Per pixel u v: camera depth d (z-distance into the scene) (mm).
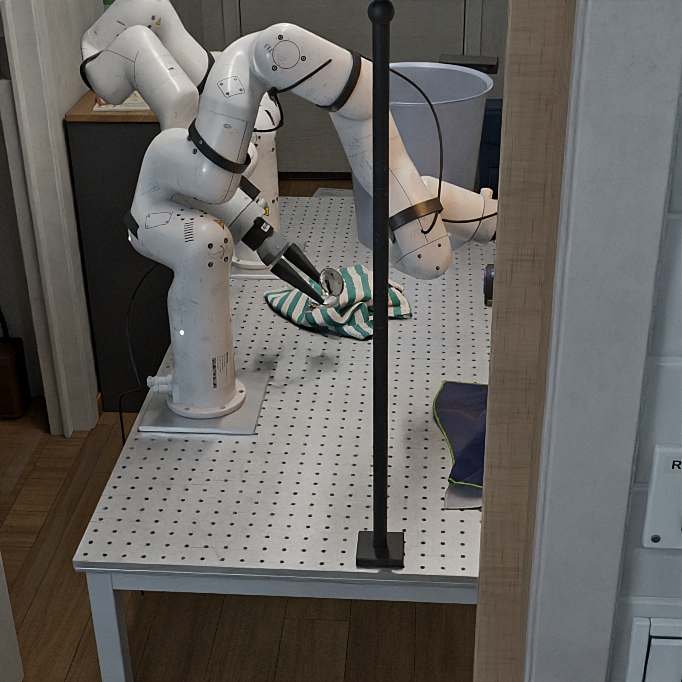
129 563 1471
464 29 4580
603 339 723
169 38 2076
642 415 765
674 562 819
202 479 1634
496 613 934
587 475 772
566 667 852
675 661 846
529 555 857
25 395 3187
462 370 1905
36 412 3220
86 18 3028
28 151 2732
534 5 708
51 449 3050
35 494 2868
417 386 1860
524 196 766
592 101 654
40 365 3017
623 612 843
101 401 3200
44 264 2864
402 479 1627
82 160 2871
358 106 1583
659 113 654
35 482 2915
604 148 666
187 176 1646
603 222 687
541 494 795
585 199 681
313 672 2308
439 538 1506
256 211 1878
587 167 672
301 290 1885
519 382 832
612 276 703
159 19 2038
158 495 1601
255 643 2384
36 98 2700
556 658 848
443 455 1680
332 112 1663
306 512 1561
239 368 1922
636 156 667
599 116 657
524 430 851
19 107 2675
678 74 643
